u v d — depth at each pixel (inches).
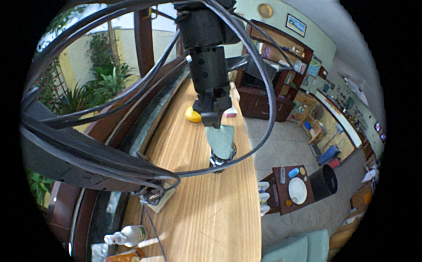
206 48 4.47
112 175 2.12
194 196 10.47
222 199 10.35
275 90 69.17
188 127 18.12
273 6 29.81
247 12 38.49
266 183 13.86
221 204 9.92
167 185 10.57
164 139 15.89
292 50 42.73
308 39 36.48
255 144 62.04
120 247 4.22
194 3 2.84
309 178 29.12
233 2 2.74
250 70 4.69
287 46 46.89
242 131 18.37
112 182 3.67
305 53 43.03
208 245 6.47
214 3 2.22
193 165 13.31
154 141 15.42
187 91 27.61
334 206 20.76
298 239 12.24
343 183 29.13
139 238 4.94
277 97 67.05
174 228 7.61
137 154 6.73
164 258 4.74
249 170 13.09
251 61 4.42
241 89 66.71
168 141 15.69
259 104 69.43
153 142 15.27
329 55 34.80
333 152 35.92
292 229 23.59
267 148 60.09
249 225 7.92
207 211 9.30
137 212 8.05
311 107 72.22
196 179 11.98
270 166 50.92
